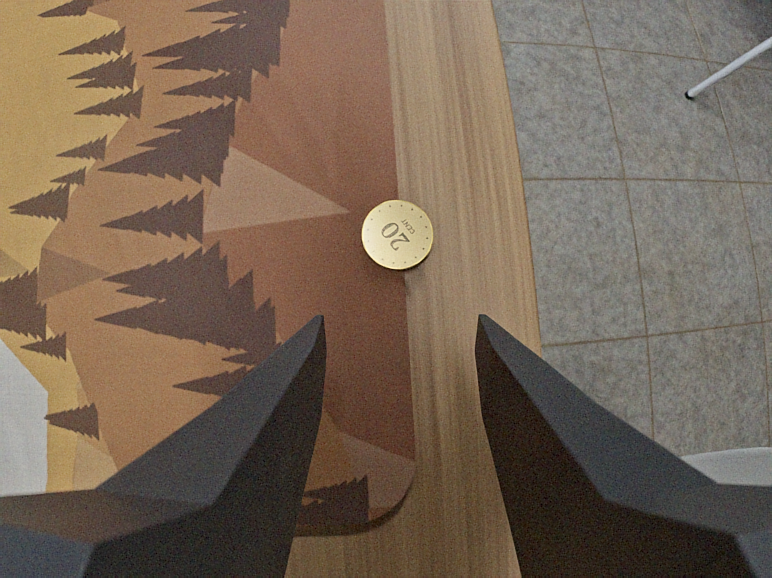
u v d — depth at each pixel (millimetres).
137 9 165
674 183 956
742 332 909
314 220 153
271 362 84
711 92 996
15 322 146
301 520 139
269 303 149
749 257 935
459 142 160
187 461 58
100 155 155
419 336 150
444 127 161
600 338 903
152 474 55
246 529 61
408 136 160
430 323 151
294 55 162
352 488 141
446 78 164
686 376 894
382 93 160
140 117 158
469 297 153
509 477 83
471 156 160
